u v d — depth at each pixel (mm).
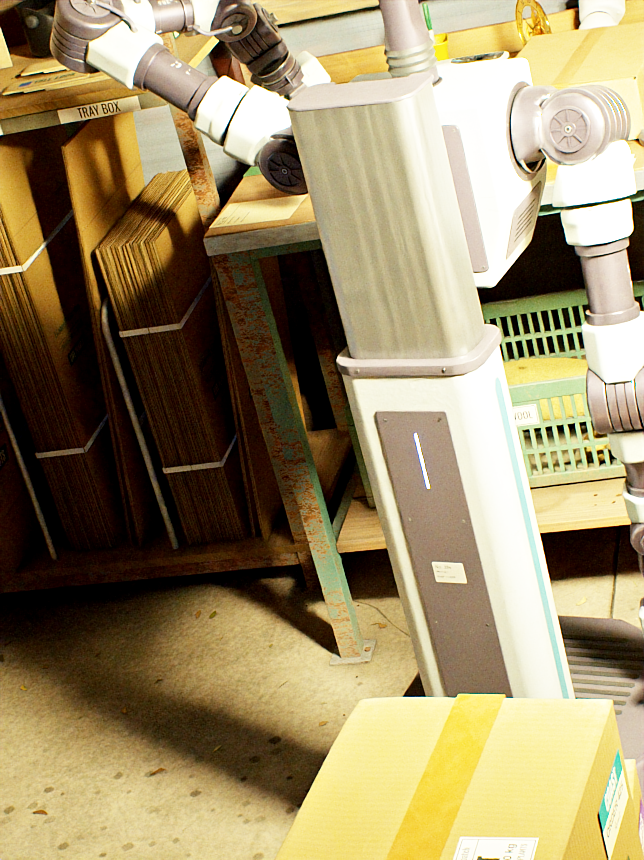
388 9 2205
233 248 2923
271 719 3221
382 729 1681
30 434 3814
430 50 2241
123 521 3760
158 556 3645
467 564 2348
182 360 3445
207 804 3041
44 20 3465
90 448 3641
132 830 3027
